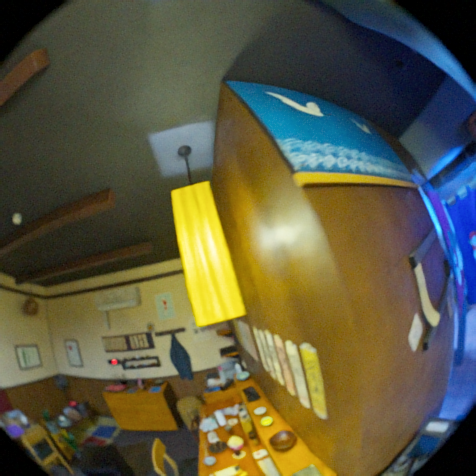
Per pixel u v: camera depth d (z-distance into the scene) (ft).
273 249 1.708
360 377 0.644
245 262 2.819
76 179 2.434
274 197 1.454
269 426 2.035
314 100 2.000
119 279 8.359
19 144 0.864
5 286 3.032
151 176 3.384
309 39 1.042
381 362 0.680
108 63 0.903
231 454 1.855
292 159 1.129
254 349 3.506
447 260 1.210
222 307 1.850
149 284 8.570
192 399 6.016
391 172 1.573
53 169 1.863
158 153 2.877
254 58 1.483
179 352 7.354
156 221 5.188
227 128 2.150
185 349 7.598
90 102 1.302
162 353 7.321
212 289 1.914
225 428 2.811
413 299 0.904
